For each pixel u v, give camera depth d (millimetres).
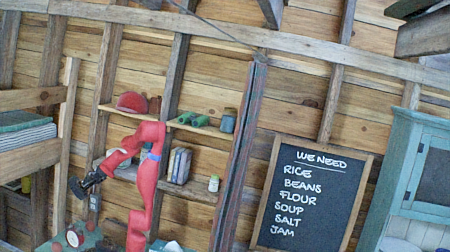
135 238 1587
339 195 1742
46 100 1679
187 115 1884
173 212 2083
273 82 1898
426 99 1758
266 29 1682
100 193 2154
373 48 1784
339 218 1754
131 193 2119
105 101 1998
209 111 1976
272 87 1902
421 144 1357
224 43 1921
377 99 1809
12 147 1542
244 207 2003
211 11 1913
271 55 1884
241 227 2019
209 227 2054
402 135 1475
